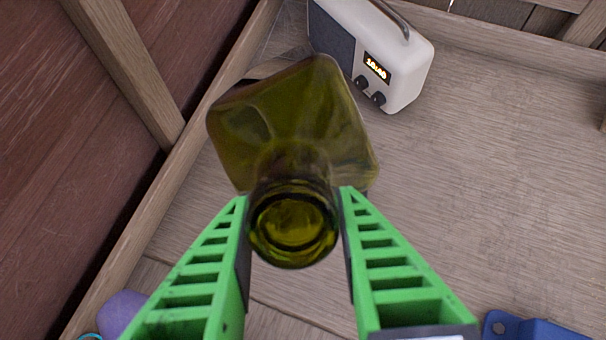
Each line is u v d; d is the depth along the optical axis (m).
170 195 0.744
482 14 0.868
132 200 0.742
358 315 0.114
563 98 0.826
